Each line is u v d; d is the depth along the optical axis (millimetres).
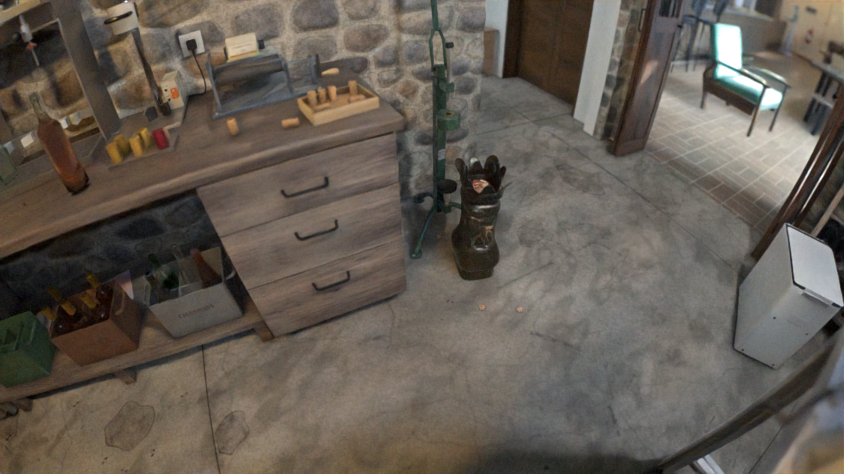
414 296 1593
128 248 1503
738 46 2929
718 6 3650
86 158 881
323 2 1296
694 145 2622
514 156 2453
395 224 1245
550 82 3255
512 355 1358
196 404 1179
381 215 1194
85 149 926
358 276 1318
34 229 673
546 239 1841
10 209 746
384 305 1559
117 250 1469
